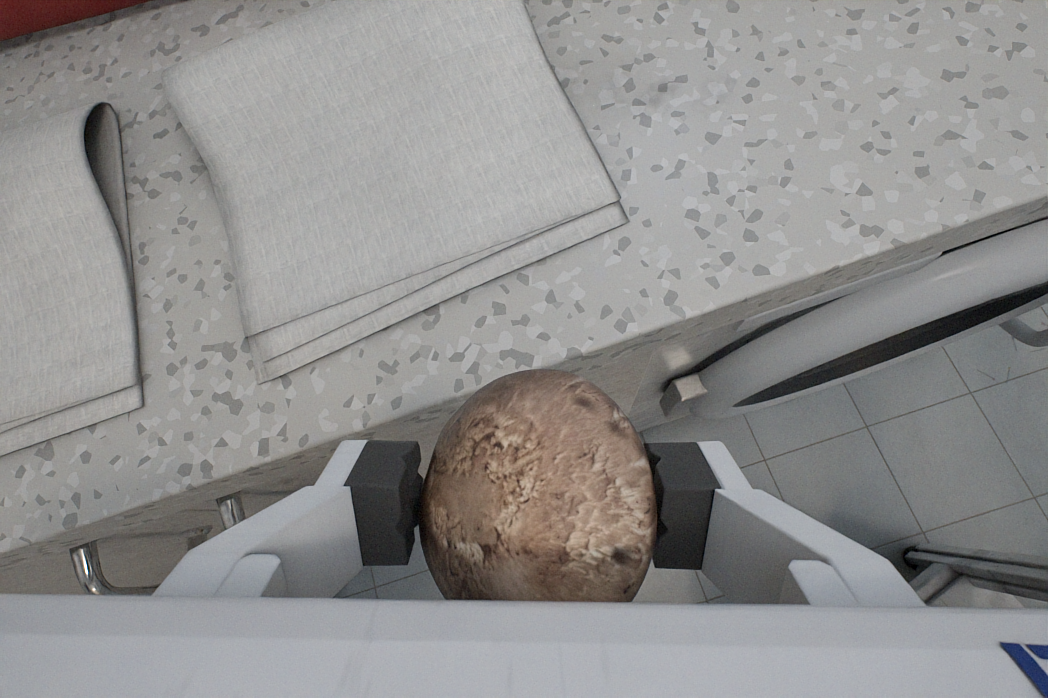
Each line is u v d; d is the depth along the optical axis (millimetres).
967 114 185
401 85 206
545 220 192
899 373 1010
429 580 1028
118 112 244
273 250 204
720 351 574
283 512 81
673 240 187
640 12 217
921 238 176
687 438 1033
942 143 183
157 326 208
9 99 257
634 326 181
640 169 197
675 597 959
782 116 195
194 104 205
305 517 81
